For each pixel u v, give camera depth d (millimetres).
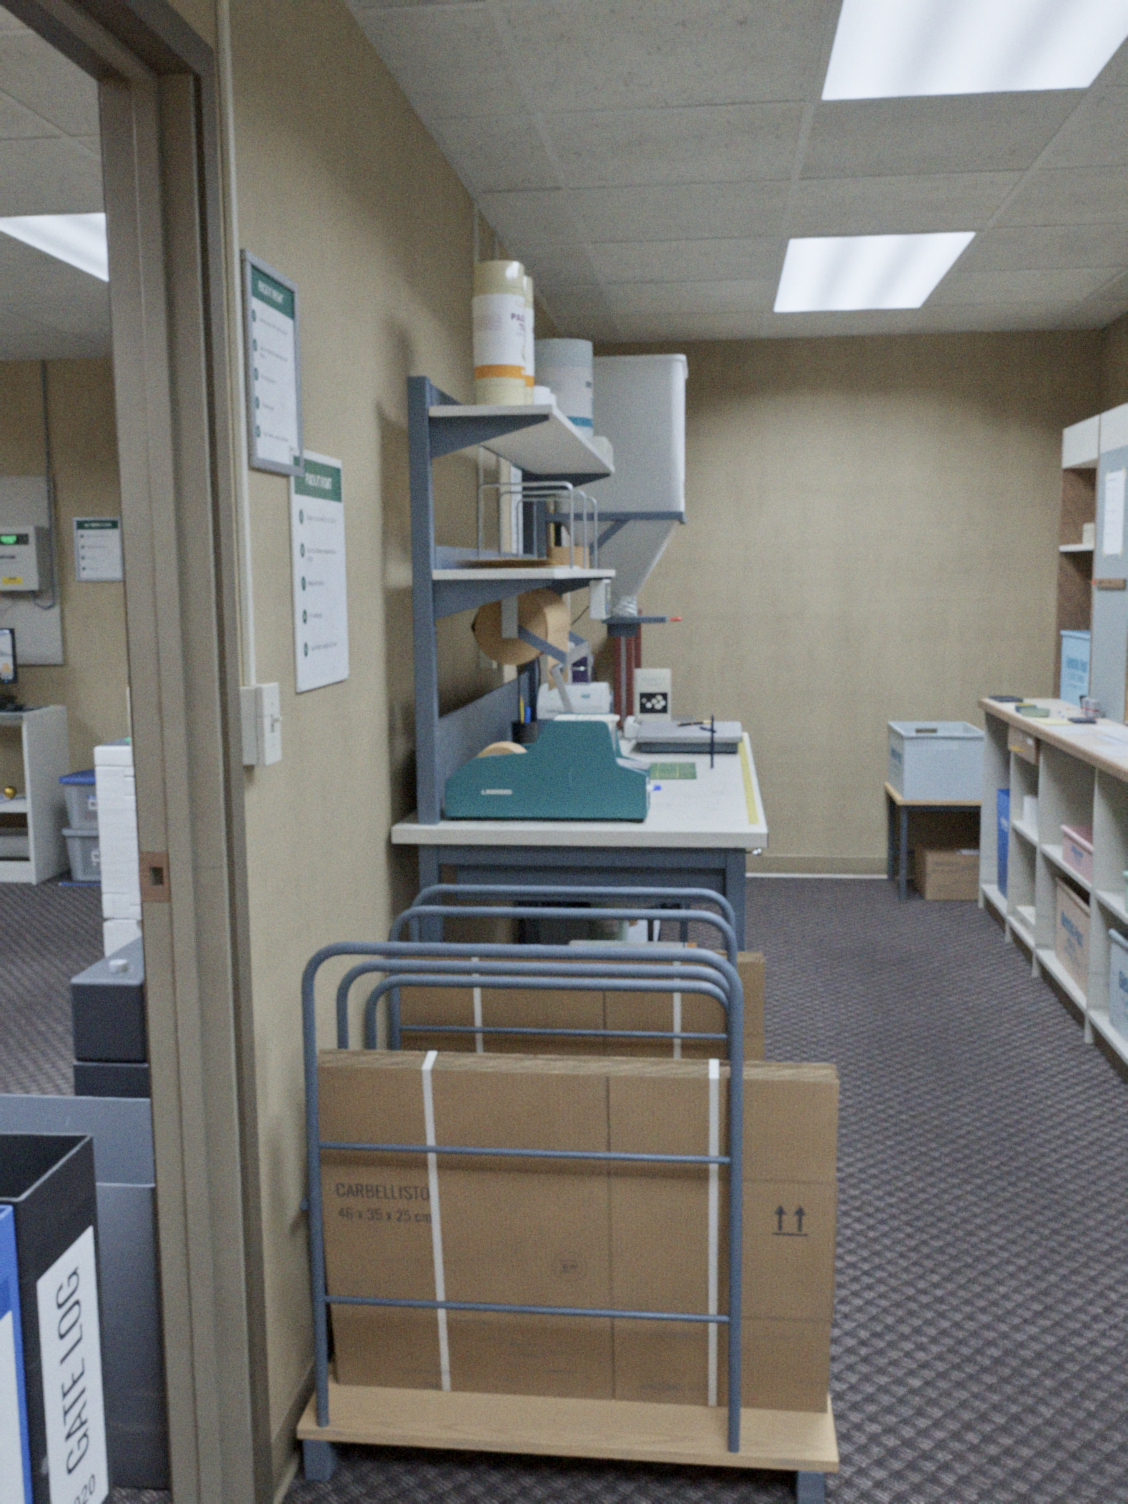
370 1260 2145
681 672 6227
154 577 1816
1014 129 3194
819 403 6004
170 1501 2078
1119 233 4196
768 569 6123
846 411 5996
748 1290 2085
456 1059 2061
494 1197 2086
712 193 3707
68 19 1527
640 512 4870
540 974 2163
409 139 2958
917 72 2810
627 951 1957
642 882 2782
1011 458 5944
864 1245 2844
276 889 2081
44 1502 664
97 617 6504
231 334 1867
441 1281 2140
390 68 2761
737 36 2624
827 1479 2113
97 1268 720
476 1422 2119
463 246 3594
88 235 4075
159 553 1798
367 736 2622
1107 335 5763
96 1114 2388
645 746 3818
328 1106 2073
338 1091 2063
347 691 2478
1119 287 5006
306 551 2204
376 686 2690
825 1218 2034
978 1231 2899
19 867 6340
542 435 3063
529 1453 2183
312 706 2263
